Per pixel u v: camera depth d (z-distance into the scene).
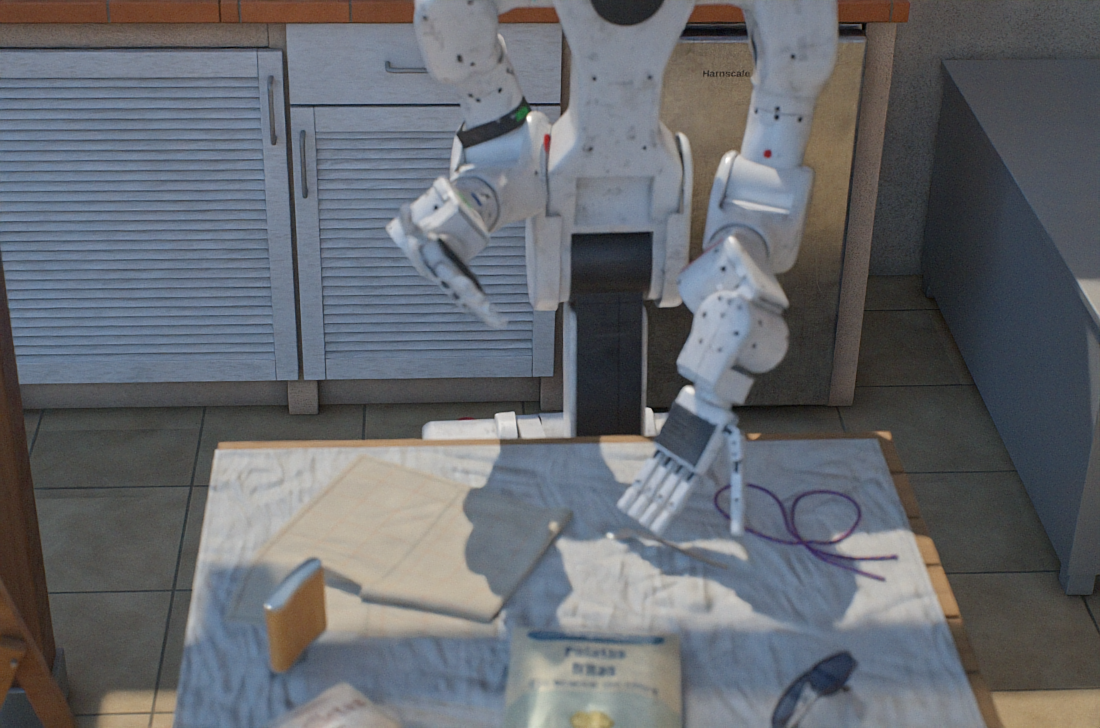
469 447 2.560
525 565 2.329
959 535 3.695
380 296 3.861
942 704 2.142
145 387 3.988
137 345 3.880
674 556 2.365
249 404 4.026
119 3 3.491
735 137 3.683
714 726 2.101
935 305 4.473
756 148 2.598
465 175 2.572
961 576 3.583
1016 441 3.800
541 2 2.502
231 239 3.777
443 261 2.226
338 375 3.936
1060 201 3.668
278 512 2.423
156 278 3.809
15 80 3.579
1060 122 3.990
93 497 3.730
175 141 3.664
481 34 2.505
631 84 2.577
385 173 3.724
